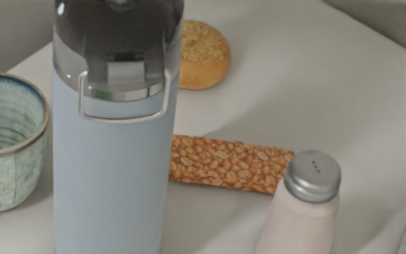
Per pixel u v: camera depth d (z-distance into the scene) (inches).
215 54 35.00
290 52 36.97
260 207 32.26
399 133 34.48
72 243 28.50
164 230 31.62
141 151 25.26
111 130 24.50
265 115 34.87
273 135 34.28
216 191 32.65
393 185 32.96
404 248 30.40
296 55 36.88
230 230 31.66
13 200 31.11
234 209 32.19
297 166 27.50
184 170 32.43
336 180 27.27
